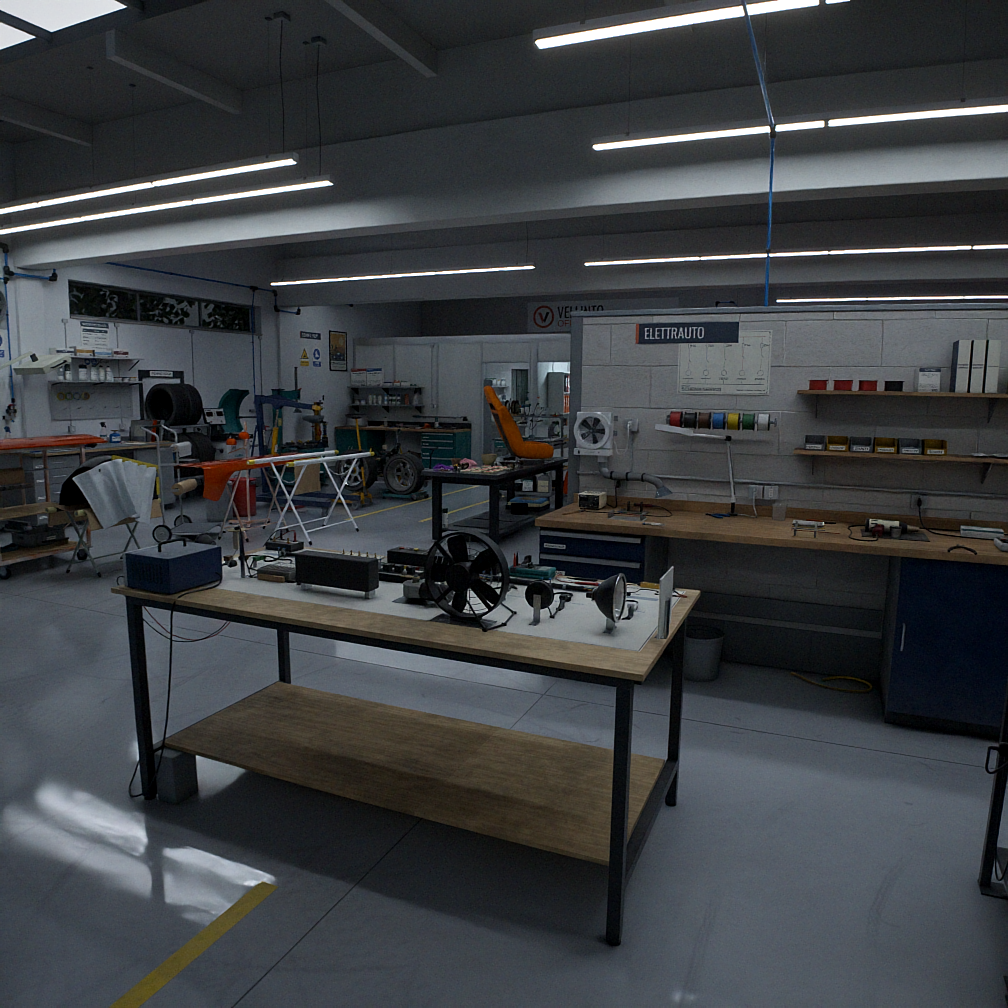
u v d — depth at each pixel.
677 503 4.469
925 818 2.785
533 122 5.748
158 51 5.991
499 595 2.336
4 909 2.213
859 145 4.888
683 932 2.193
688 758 3.280
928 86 4.677
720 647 4.169
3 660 4.314
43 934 2.117
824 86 4.920
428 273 10.665
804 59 5.022
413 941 2.150
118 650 4.536
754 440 4.267
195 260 10.862
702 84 5.308
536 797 2.550
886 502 4.033
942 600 3.404
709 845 2.634
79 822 2.702
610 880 2.113
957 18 4.628
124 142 7.562
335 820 2.771
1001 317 3.700
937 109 4.208
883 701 3.762
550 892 2.378
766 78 5.135
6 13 5.506
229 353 11.638
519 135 5.807
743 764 3.224
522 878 2.448
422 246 11.426
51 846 2.547
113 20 5.588
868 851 2.584
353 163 6.423
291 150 6.762
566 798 2.544
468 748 2.901
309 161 6.596
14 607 5.377
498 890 2.386
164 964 2.025
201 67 6.346
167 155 7.353
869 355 3.971
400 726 3.086
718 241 9.639
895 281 8.982
